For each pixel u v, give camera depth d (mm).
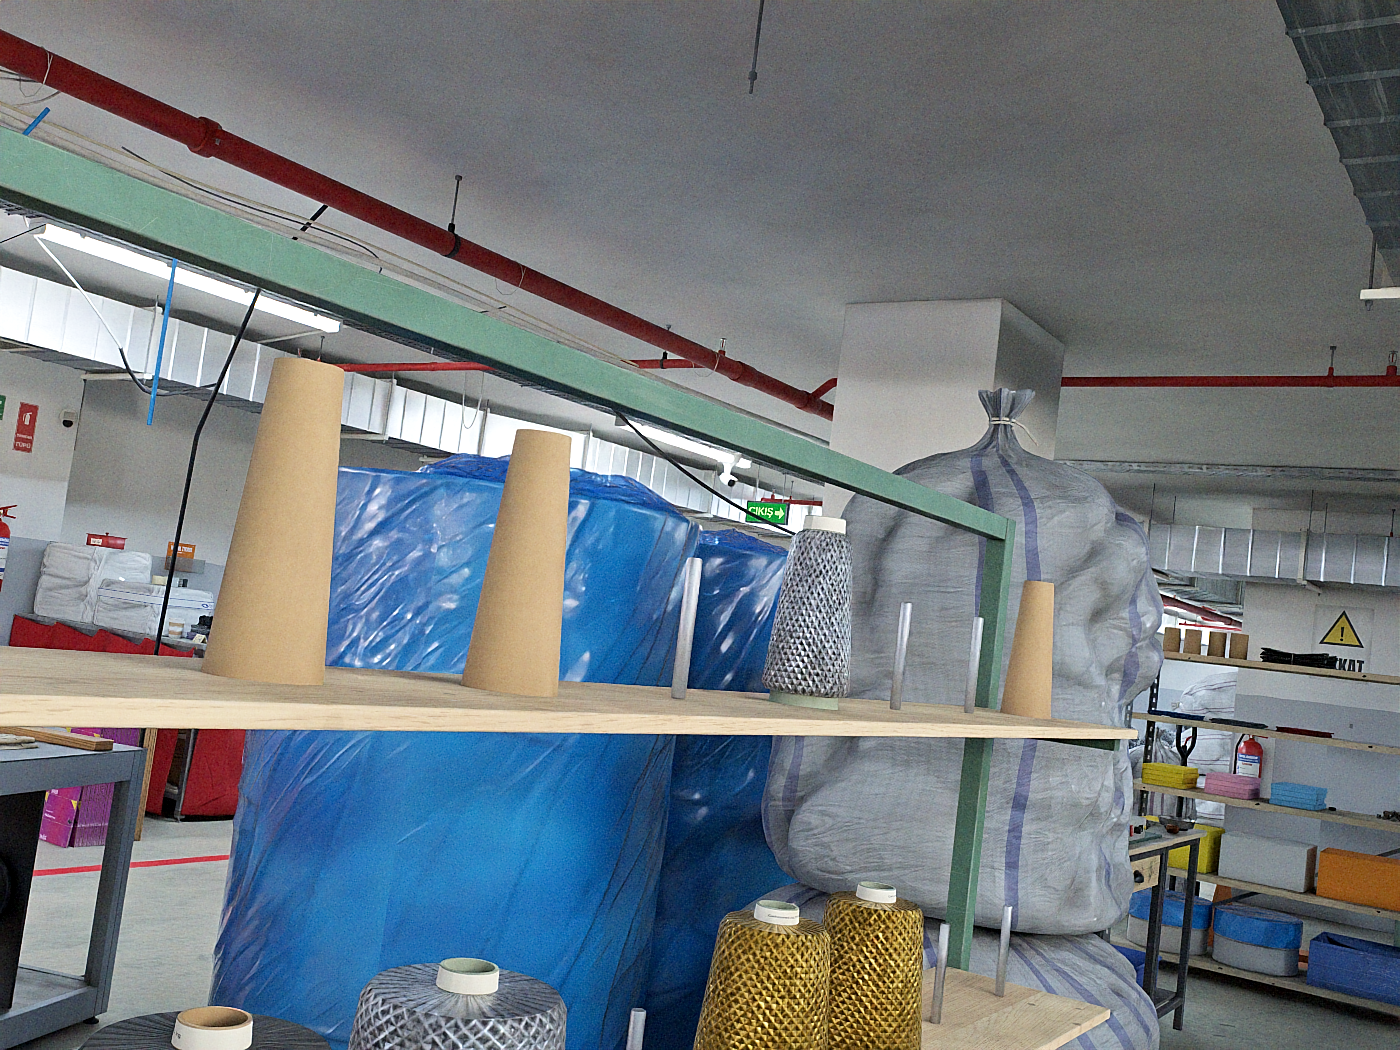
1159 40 2765
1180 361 5416
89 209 703
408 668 2673
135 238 737
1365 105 2084
